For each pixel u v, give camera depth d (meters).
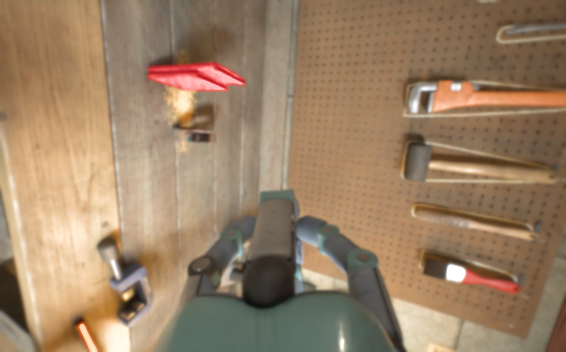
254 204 0.960
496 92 0.575
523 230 0.601
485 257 0.679
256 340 0.053
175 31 0.525
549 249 0.617
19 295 0.715
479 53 0.611
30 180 0.346
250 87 0.817
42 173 0.357
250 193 0.919
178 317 0.060
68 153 0.382
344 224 0.839
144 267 0.504
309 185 0.870
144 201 0.516
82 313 0.435
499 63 0.598
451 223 0.664
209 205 0.711
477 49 0.611
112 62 0.421
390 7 0.675
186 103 0.579
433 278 0.746
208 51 0.620
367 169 0.775
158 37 0.491
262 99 0.893
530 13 0.560
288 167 0.924
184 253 0.646
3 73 0.308
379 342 0.055
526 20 0.565
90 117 0.402
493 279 0.645
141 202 0.510
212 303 0.061
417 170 0.649
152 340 0.590
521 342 0.699
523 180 0.616
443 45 0.639
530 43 0.569
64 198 0.386
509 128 0.611
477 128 0.638
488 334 0.731
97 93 0.407
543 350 0.681
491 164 0.638
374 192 0.778
